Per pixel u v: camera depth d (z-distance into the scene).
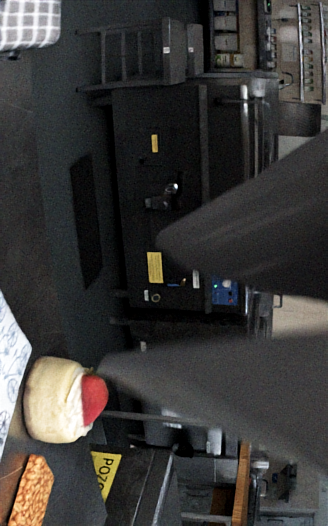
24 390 0.426
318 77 6.271
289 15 5.751
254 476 4.915
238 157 2.608
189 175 2.704
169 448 3.803
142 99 2.486
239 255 0.107
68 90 2.233
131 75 2.916
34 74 1.842
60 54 2.040
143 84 2.272
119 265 3.413
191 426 3.645
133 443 4.034
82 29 2.116
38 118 1.982
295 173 0.085
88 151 2.639
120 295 3.241
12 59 0.258
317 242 0.097
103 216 3.008
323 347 0.059
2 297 0.343
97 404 0.436
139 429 4.209
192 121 2.527
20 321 0.412
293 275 0.108
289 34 5.944
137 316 3.232
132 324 3.211
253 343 0.069
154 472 0.834
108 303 3.241
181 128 2.557
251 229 0.100
